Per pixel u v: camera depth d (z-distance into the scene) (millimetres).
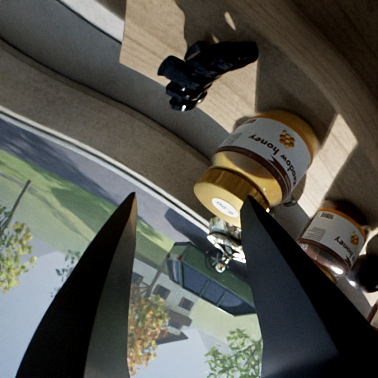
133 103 157
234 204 141
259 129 113
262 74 79
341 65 70
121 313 60
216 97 115
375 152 131
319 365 63
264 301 81
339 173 168
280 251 63
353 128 110
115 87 109
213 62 53
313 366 66
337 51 58
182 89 83
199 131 224
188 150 269
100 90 107
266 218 69
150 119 201
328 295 61
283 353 80
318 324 58
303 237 214
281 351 81
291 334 72
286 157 125
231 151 117
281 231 68
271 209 291
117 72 79
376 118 114
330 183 189
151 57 52
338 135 123
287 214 380
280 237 66
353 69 75
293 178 142
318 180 193
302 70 68
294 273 61
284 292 68
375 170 142
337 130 118
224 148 119
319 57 61
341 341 56
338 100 91
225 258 313
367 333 61
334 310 60
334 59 64
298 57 57
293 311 67
